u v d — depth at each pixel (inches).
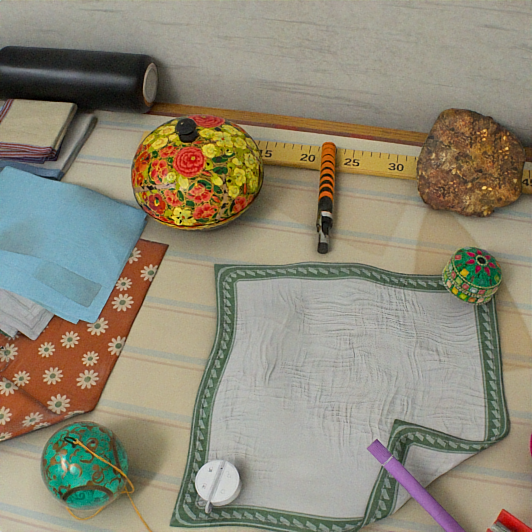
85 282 32.70
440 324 30.82
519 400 28.65
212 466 27.27
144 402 29.64
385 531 26.09
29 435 29.05
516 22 32.58
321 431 28.44
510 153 32.79
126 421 29.20
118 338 31.36
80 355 30.99
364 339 30.61
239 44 37.15
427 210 34.41
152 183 31.89
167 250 33.95
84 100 38.30
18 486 27.82
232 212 32.30
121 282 33.01
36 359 30.99
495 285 30.01
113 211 34.58
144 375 30.34
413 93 36.99
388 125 38.91
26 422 29.00
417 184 34.29
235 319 31.42
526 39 33.10
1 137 37.30
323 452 27.95
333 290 32.04
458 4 32.64
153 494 27.41
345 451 27.91
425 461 27.14
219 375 30.00
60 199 34.51
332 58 36.54
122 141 38.20
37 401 29.75
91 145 38.19
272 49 36.94
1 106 39.31
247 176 32.16
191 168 31.49
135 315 31.97
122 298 32.52
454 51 34.57
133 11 36.96
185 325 31.61
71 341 31.40
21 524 26.94
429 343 30.33
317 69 37.26
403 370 29.71
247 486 27.34
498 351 29.88
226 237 34.18
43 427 29.22
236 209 32.33
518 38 33.17
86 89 37.83
